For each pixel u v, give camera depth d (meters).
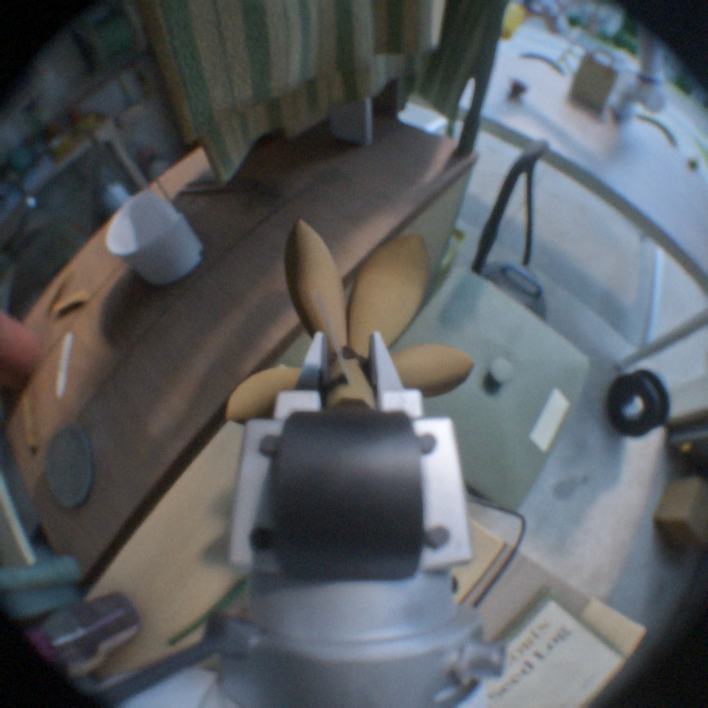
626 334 1.210
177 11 0.078
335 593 0.052
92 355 0.314
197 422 0.281
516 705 0.131
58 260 0.526
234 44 0.120
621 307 1.268
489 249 0.640
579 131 0.758
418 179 0.398
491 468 0.496
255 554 0.059
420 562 0.051
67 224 0.440
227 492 0.237
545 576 0.196
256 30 0.119
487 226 0.589
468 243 1.418
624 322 1.235
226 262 0.353
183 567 0.210
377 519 0.051
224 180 0.236
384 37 0.206
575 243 1.426
